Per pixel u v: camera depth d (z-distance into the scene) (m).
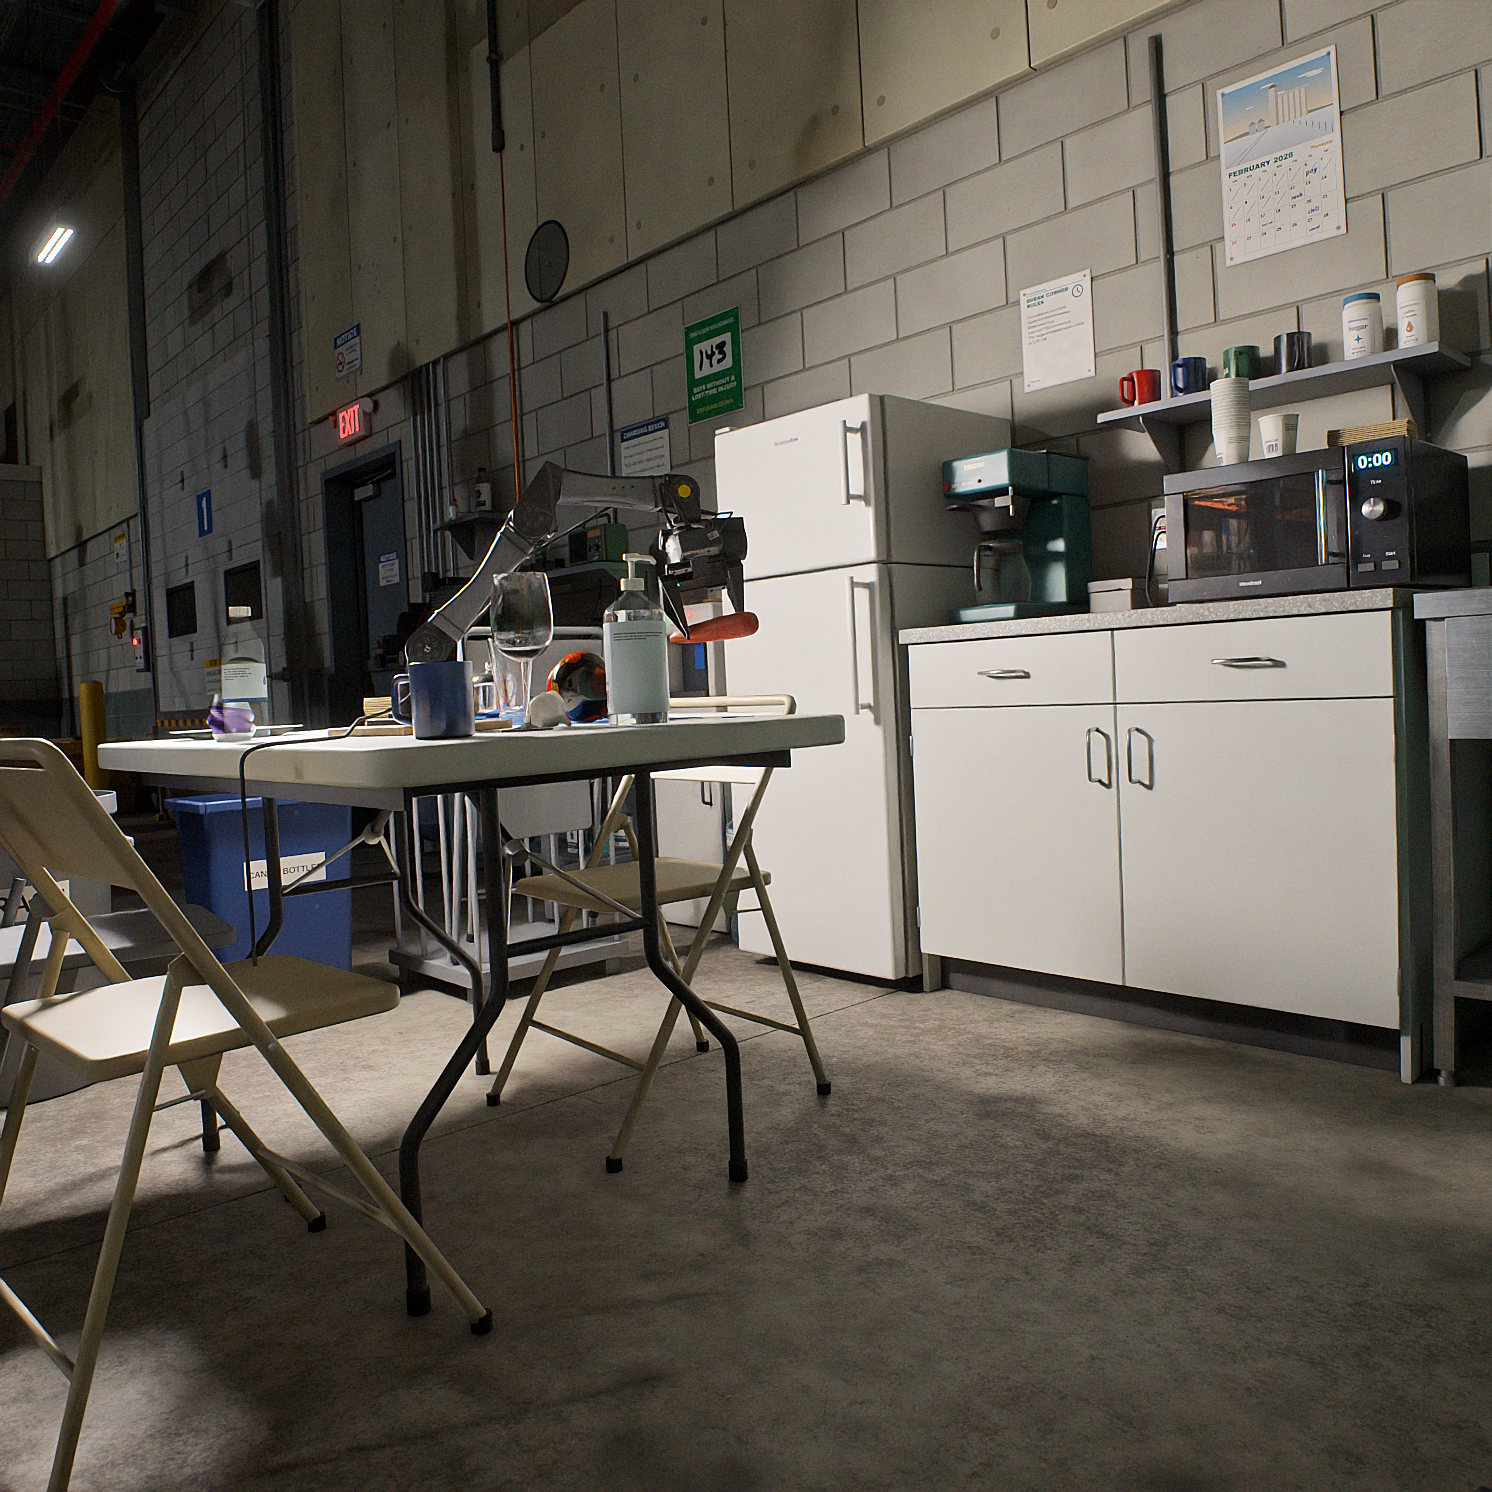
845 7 3.633
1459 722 2.034
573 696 1.924
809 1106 2.190
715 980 3.181
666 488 1.868
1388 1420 1.173
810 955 3.137
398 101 5.798
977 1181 1.822
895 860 2.929
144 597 9.422
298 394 6.991
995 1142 1.973
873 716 2.922
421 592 5.928
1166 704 2.419
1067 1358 1.327
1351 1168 1.783
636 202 4.455
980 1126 2.048
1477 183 2.427
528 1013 2.319
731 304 4.155
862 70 3.599
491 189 5.204
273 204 6.991
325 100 6.419
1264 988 2.299
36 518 11.807
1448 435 2.507
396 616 6.629
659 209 4.357
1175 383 2.740
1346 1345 1.313
